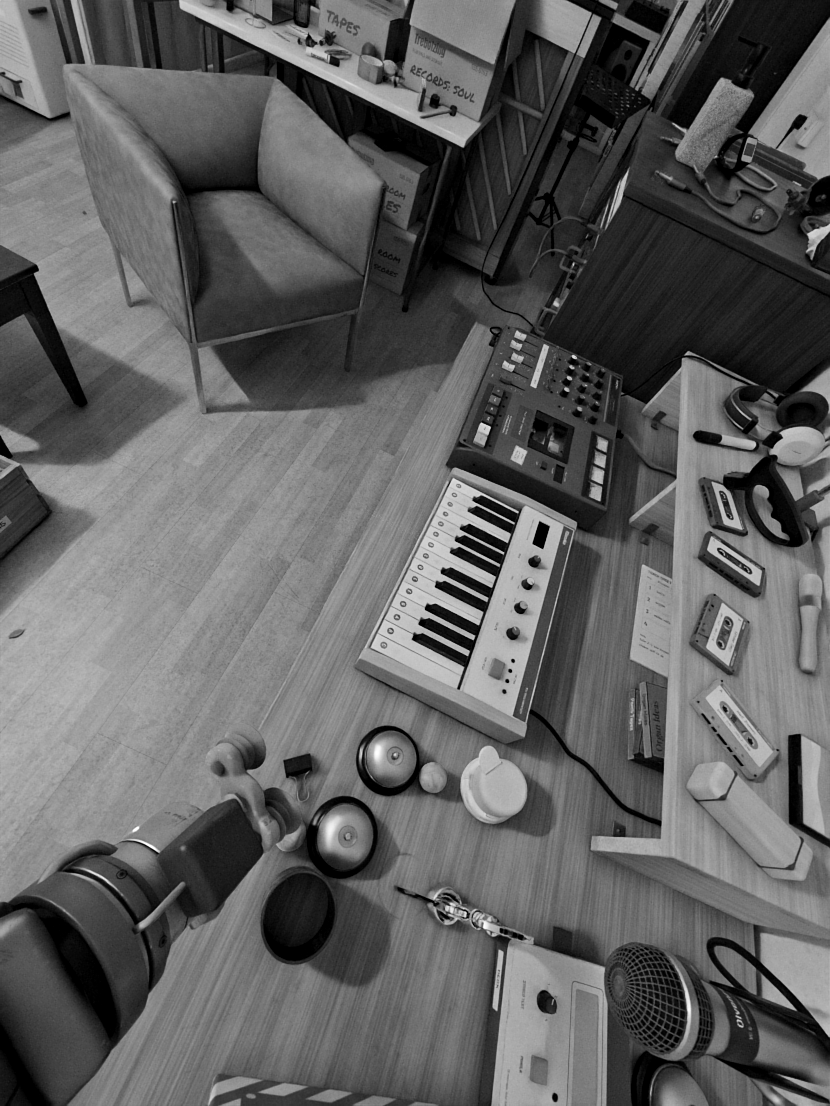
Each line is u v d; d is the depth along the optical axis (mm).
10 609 1264
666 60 2806
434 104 1807
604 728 714
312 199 1558
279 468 1711
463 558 742
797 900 492
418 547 773
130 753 1172
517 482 863
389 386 2075
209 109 1500
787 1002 578
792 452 853
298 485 1695
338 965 502
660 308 1023
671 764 539
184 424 1702
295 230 1627
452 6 1630
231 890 208
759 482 762
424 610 683
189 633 1349
